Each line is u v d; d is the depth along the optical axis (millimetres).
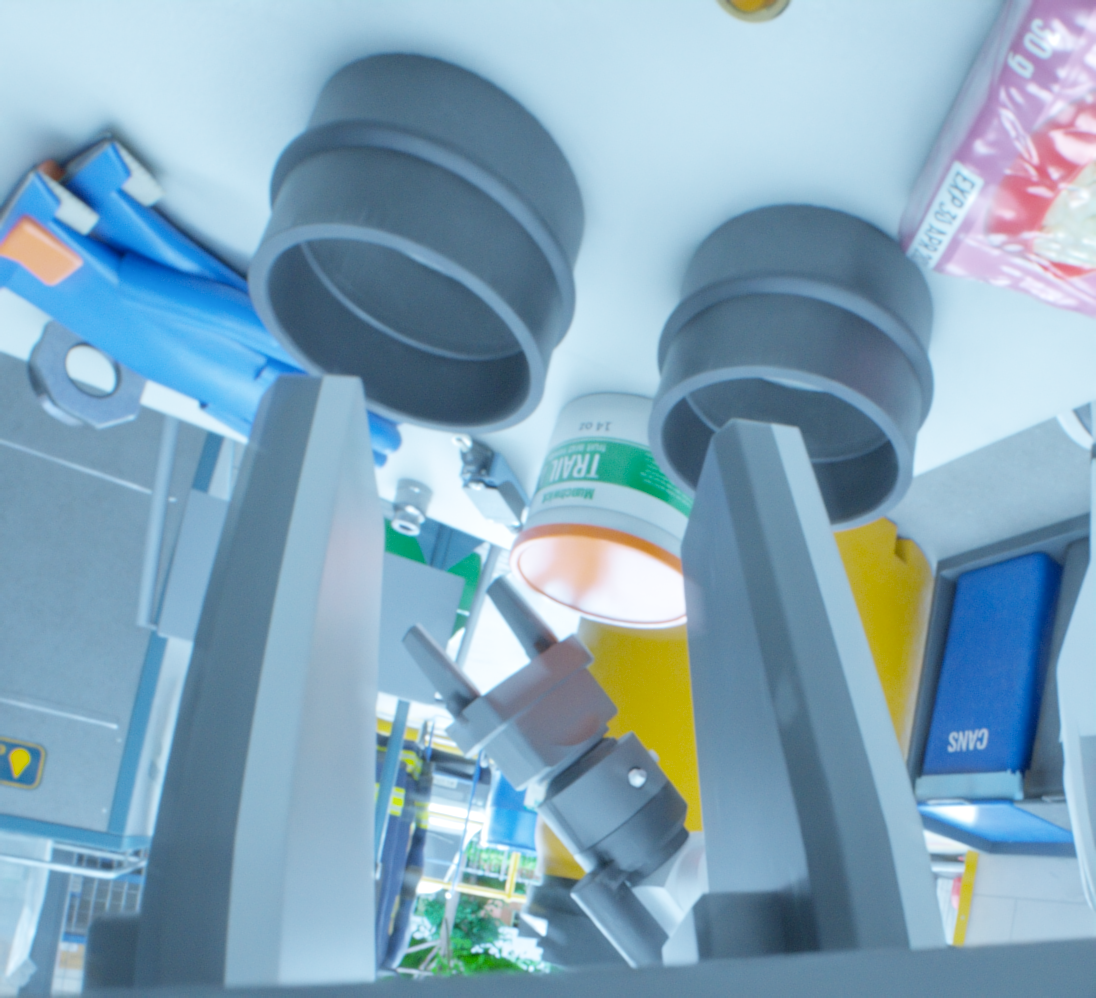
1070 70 183
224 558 52
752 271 278
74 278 317
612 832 512
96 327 350
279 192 254
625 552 426
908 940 54
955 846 6348
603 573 459
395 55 234
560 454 431
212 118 264
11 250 295
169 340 353
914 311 303
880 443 366
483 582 1045
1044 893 1973
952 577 1916
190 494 900
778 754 60
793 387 398
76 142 275
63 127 267
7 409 1107
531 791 5183
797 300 279
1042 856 1973
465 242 246
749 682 67
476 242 249
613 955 1661
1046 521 1646
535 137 259
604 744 520
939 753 1834
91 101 255
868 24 209
